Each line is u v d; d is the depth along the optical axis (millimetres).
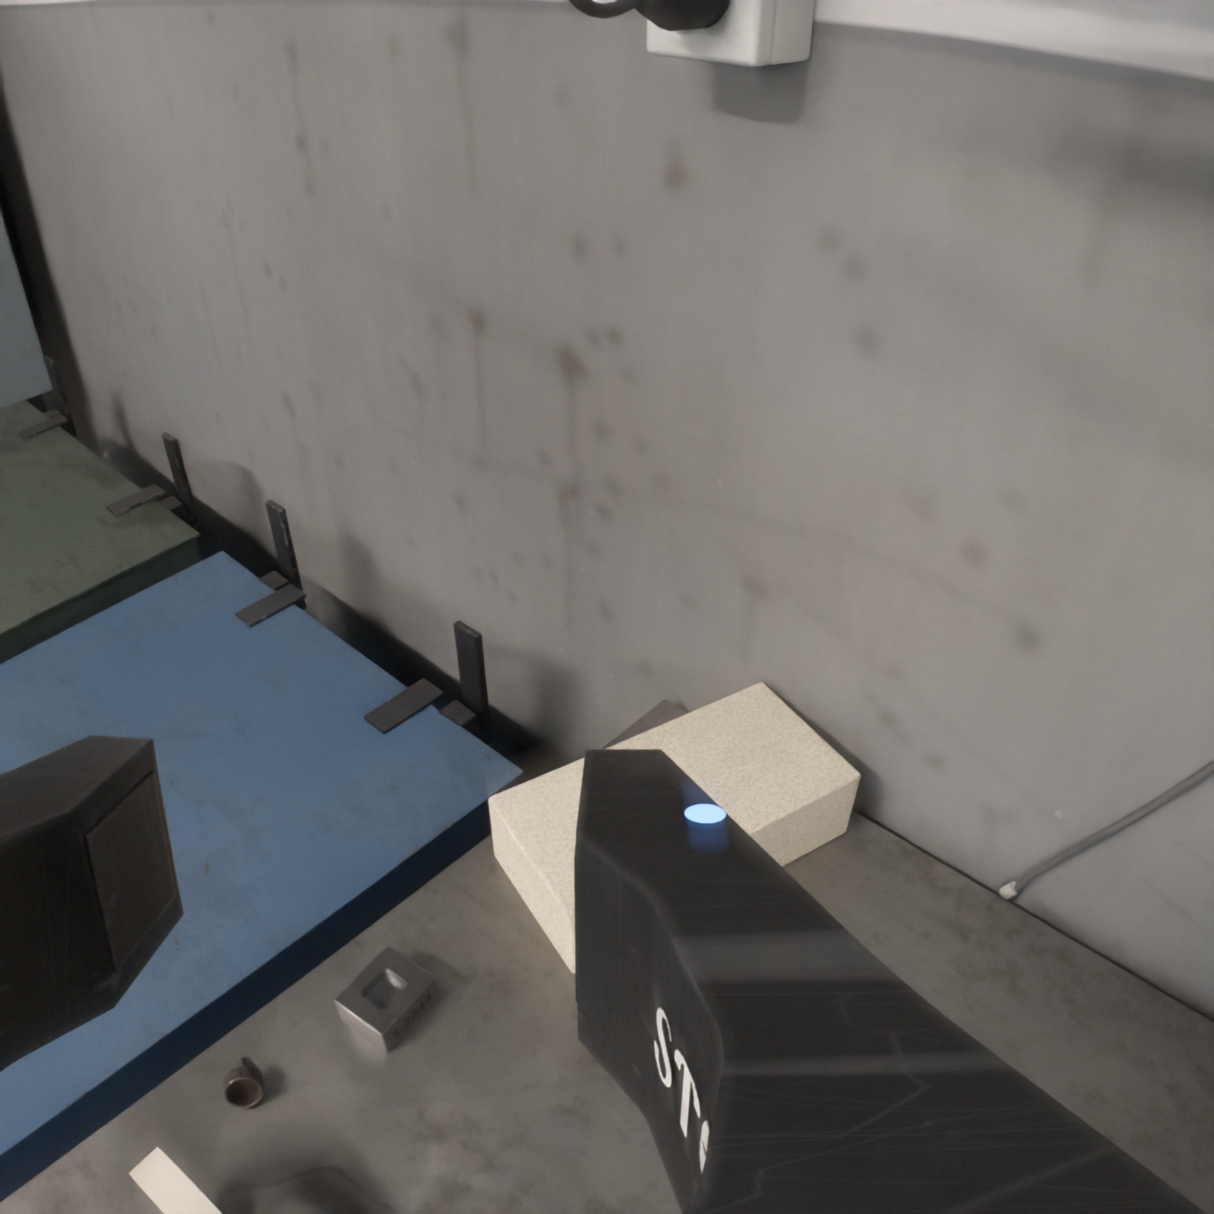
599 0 552
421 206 758
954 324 504
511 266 721
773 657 727
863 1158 53
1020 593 554
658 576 775
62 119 1160
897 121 469
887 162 484
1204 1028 563
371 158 772
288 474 1156
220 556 1064
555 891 589
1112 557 502
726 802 644
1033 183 438
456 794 793
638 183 603
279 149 855
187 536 1097
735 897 82
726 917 79
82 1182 496
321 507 1134
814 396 592
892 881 667
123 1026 621
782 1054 63
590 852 91
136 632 959
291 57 779
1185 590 479
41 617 994
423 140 719
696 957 74
